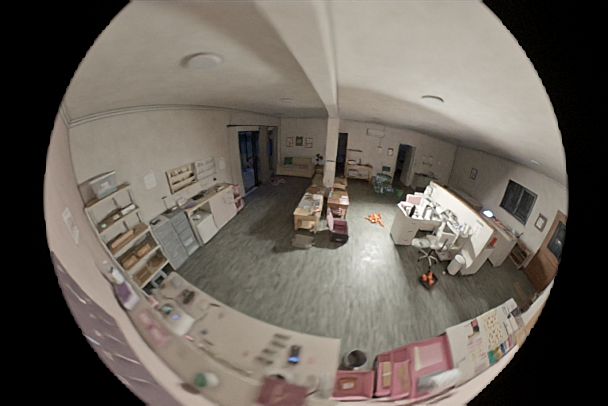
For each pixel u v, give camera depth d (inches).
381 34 17.47
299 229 122.94
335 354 23.92
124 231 39.98
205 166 106.86
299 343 27.27
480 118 34.66
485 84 12.71
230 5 8.93
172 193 77.24
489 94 14.87
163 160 66.24
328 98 59.09
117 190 31.51
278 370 19.30
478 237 52.45
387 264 85.94
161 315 22.73
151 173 58.57
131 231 40.89
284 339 28.13
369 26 15.84
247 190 194.83
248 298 62.97
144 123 45.22
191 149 88.77
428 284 64.01
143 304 14.39
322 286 73.73
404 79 37.92
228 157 135.86
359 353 34.73
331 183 166.53
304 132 248.12
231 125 125.52
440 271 70.75
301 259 92.71
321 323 53.23
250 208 150.89
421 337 35.69
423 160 213.82
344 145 349.43
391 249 99.10
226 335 25.94
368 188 219.35
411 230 92.68
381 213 149.99
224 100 84.93
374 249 100.55
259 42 24.63
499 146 51.27
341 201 135.52
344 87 64.91
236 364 18.63
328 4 11.31
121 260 31.72
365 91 65.70
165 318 22.61
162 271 57.84
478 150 123.03
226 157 132.81
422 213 87.04
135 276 40.52
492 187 98.51
